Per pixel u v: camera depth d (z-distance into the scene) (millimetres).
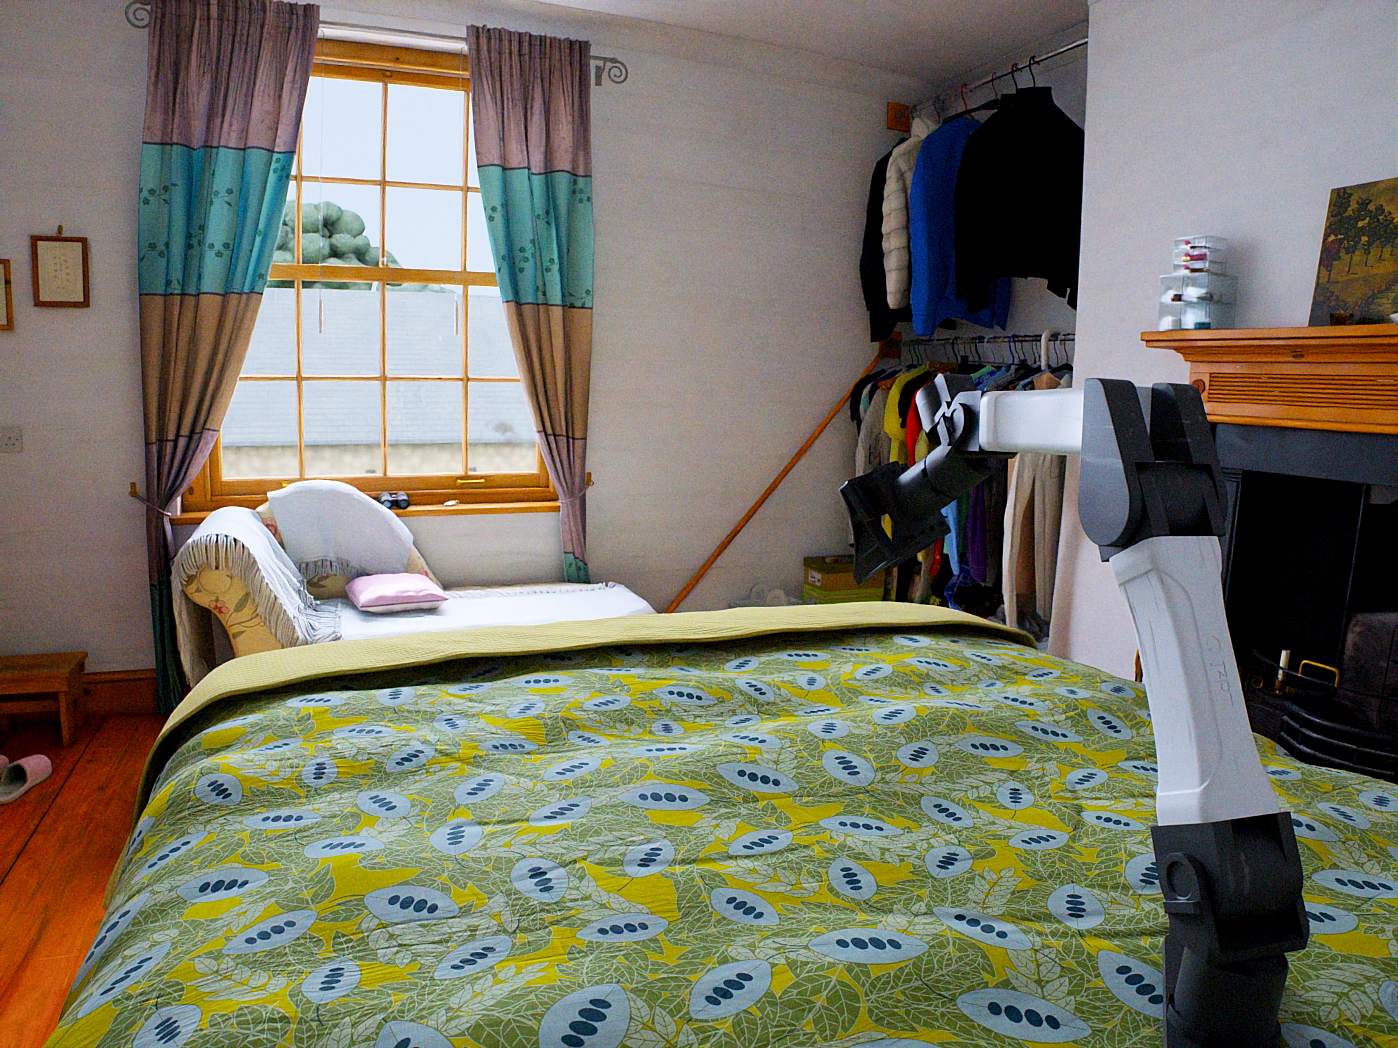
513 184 3091
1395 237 1859
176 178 2658
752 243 3608
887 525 3685
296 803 920
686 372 3593
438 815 886
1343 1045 523
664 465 3625
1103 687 1318
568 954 639
